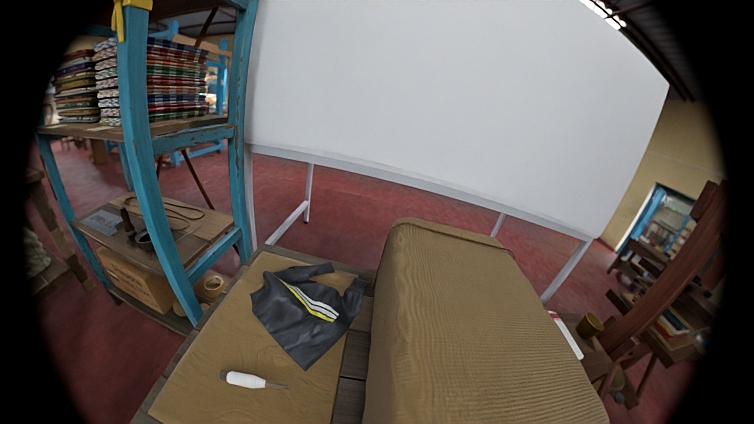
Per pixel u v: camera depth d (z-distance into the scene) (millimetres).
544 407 179
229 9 3859
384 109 583
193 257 505
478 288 384
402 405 196
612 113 467
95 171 1504
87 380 313
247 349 422
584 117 501
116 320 561
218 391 314
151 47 245
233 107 503
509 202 693
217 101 2501
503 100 529
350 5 434
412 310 318
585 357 530
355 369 460
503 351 257
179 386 283
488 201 710
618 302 664
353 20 457
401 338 283
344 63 523
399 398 207
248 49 442
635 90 401
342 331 535
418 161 652
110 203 540
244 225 723
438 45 477
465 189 688
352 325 576
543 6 359
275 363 417
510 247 2271
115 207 534
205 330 418
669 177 2205
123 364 446
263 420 299
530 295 391
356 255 1537
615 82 413
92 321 485
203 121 429
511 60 466
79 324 434
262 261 697
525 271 1859
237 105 501
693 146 1629
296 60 520
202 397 288
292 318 527
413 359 243
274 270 677
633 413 554
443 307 322
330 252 1496
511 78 493
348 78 545
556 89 480
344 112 595
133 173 263
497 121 563
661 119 2265
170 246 376
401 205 2576
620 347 525
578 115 503
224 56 2202
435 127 596
